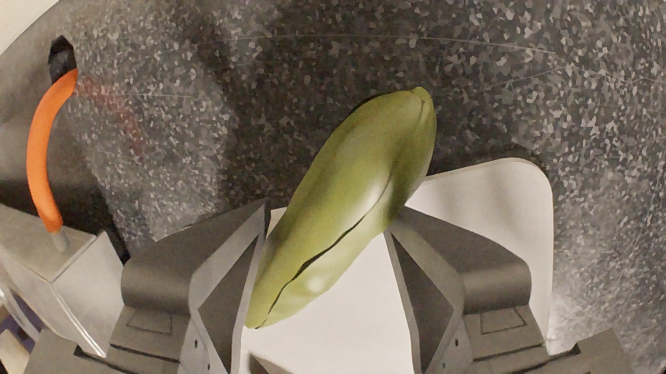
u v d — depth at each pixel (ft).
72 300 0.515
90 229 0.783
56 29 0.506
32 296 0.600
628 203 0.394
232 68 0.463
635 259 0.428
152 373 0.178
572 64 0.342
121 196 0.664
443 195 0.459
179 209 0.623
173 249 0.269
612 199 0.401
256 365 0.855
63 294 0.494
